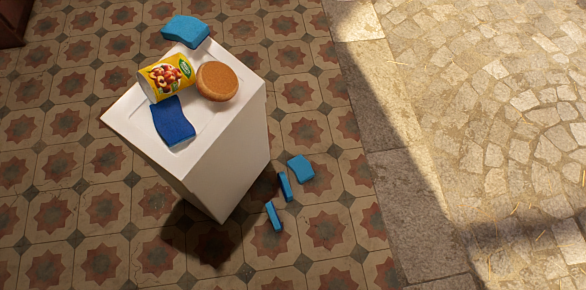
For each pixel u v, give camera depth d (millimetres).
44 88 1389
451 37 1565
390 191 1217
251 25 1565
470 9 1658
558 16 1655
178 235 1131
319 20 1588
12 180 1202
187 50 759
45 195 1180
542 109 1392
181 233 1134
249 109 811
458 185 1234
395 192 1216
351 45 1523
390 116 1359
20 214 1146
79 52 1479
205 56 777
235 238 1131
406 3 1662
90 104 1357
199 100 748
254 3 1632
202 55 775
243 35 1536
